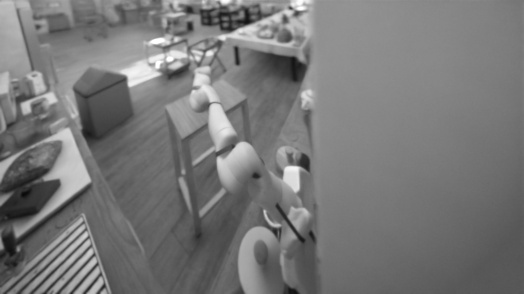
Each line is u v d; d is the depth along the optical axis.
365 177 0.096
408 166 0.084
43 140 0.799
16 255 0.331
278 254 0.353
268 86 2.259
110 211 0.538
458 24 0.067
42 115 1.000
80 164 0.675
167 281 0.772
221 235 0.908
